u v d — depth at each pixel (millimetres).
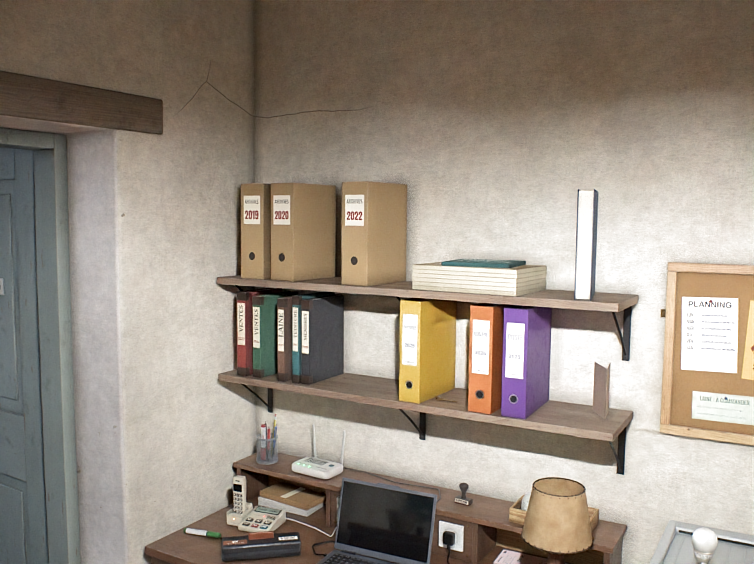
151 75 2366
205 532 2456
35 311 2488
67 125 2135
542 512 1942
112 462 2385
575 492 2043
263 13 2763
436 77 2426
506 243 2349
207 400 2678
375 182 2322
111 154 2278
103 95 2199
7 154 2514
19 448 2606
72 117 2110
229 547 2276
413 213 2508
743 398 2016
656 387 2147
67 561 2469
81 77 2138
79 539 2501
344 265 2355
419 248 2506
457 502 2371
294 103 2720
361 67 2566
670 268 2082
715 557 1859
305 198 2489
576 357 2261
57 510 2474
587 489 2274
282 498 2679
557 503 1924
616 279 2183
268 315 2602
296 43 2697
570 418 2096
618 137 2149
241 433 2855
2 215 2567
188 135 2524
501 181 2341
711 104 2016
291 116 2731
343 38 2595
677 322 2092
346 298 2669
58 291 2383
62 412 2419
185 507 2608
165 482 2517
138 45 2312
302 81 2695
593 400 2180
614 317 2015
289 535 2363
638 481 2193
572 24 2190
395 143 2522
